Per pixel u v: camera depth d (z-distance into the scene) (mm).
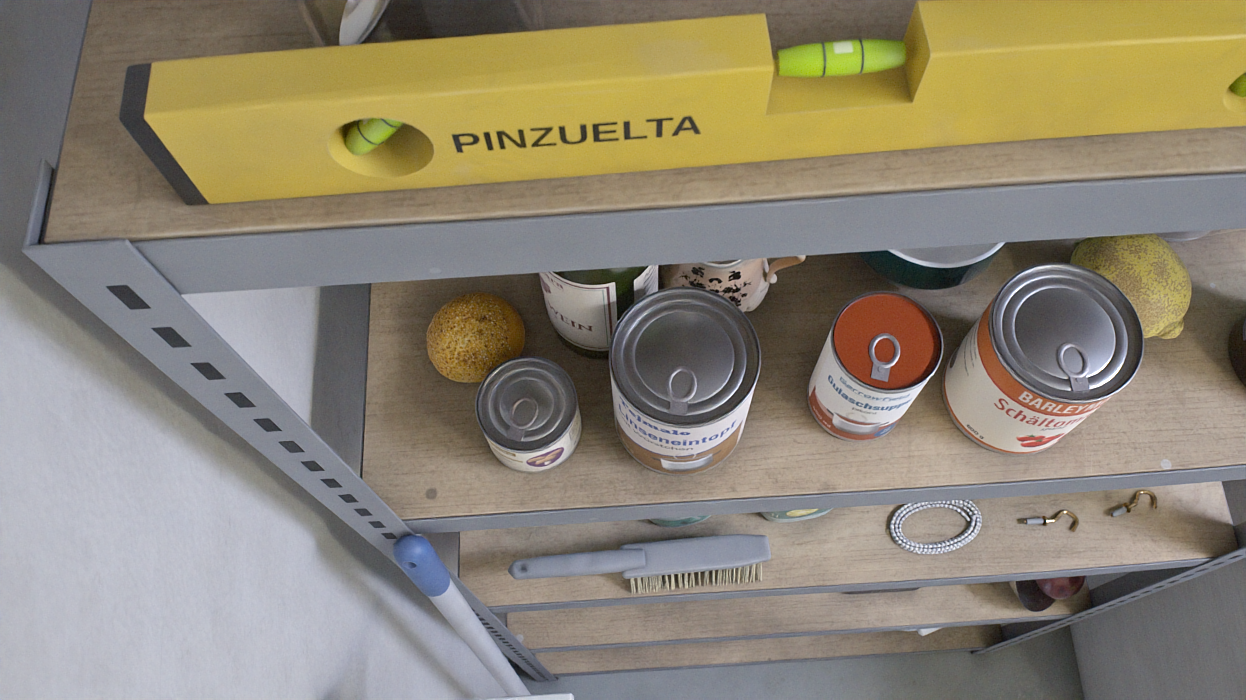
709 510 760
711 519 1159
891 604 1528
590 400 771
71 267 357
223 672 612
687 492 740
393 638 1044
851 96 330
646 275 683
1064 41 307
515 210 349
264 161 331
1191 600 1545
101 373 491
